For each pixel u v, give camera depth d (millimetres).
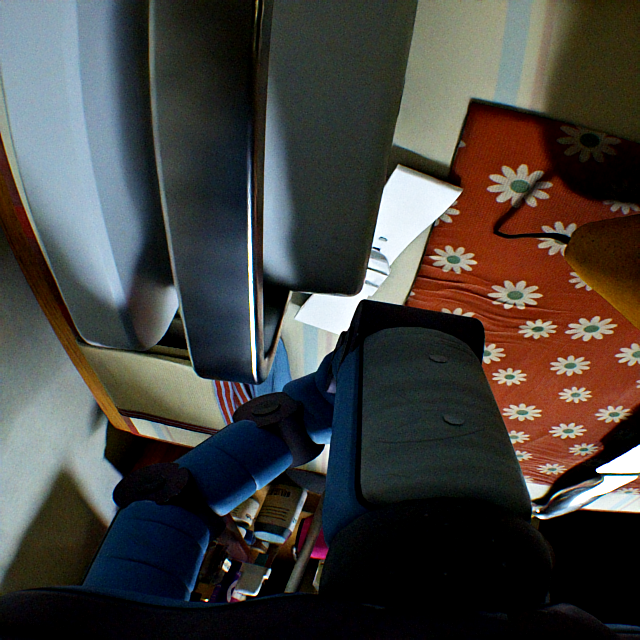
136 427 455
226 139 56
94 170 73
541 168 181
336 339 290
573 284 221
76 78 58
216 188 62
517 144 175
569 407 293
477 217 206
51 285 312
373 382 65
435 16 142
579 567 2485
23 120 63
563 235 187
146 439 610
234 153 58
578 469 352
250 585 539
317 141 89
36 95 59
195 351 90
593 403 286
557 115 162
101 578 79
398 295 253
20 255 307
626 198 180
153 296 111
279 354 304
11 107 61
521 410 305
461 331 82
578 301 228
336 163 92
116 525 95
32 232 275
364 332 79
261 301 84
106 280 90
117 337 104
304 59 75
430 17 142
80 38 54
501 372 281
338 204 100
